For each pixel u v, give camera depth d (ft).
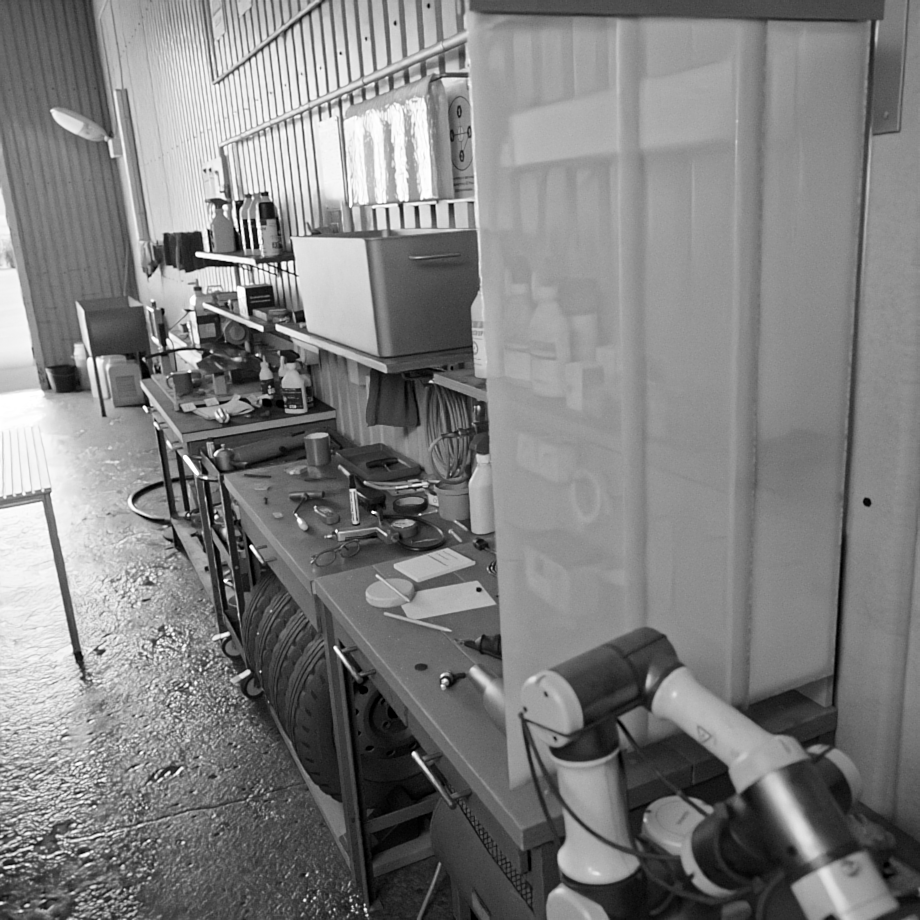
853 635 4.292
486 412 7.652
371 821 7.110
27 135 29.794
